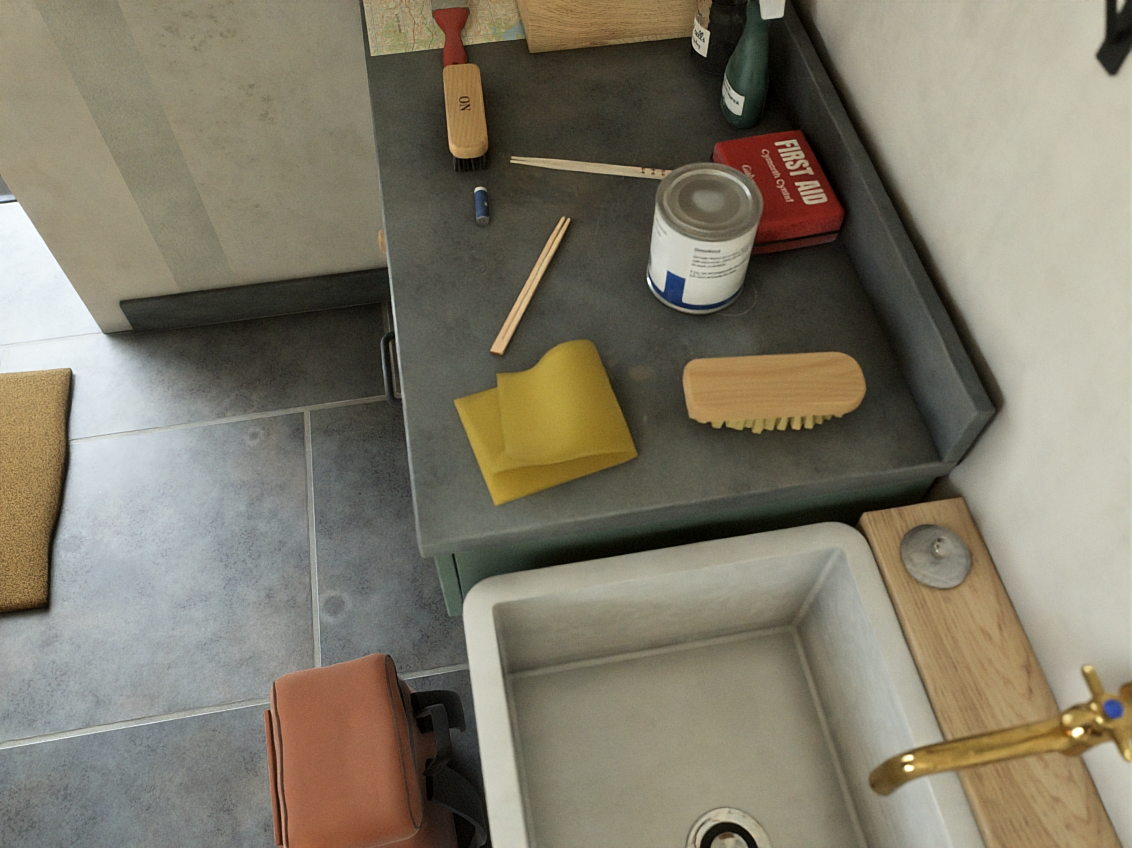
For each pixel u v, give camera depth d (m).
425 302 1.039
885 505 1.031
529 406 0.957
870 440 0.952
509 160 1.159
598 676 1.096
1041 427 0.829
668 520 0.964
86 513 1.877
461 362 0.996
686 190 0.973
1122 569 0.751
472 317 1.029
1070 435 0.791
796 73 1.155
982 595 0.919
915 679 0.884
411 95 1.220
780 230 1.048
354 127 1.774
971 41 0.848
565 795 1.026
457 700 1.430
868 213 1.018
